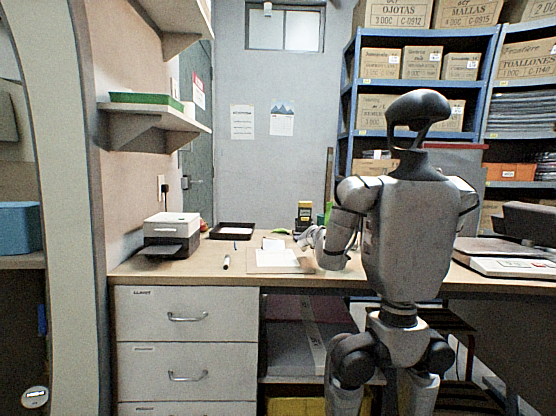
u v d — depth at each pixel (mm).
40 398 1153
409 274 733
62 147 855
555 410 1167
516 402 1440
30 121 843
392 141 770
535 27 2383
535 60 2466
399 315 776
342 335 844
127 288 978
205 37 1472
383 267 722
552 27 2492
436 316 1477
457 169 1405
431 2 2375
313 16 2840
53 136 850
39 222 1025
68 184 871
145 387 1033
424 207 704
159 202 1435
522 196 2872
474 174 1411
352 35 2703
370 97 2473
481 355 1443
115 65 1012
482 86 2431
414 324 787
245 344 1018
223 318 1002
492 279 1034
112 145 980
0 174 1253
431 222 715
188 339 1011
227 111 2863
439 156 1445
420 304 2706
